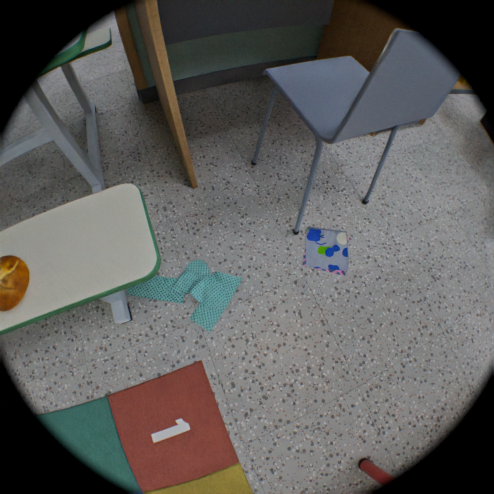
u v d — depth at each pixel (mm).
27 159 1038
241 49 1148
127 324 768
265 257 882
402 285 859
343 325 796
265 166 1053
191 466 608
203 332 770
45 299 412
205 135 1116
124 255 454
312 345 767
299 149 1102
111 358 723
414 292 850
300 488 597
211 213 947
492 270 898
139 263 449
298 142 1120
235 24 960
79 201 499
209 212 949
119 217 487
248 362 740
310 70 673
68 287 424
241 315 797
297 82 646
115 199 504
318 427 671
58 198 951
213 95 1240
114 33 1581
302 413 686
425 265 895
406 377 731
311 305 819
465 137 1237
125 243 464
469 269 896
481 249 936
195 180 951
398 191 1033
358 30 949
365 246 917
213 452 627
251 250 891
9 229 466
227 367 732
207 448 631
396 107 498
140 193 514
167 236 900
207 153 1070
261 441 651
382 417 682
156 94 1180
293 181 1026
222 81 1264
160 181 999
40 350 713
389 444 647
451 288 860
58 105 1204
